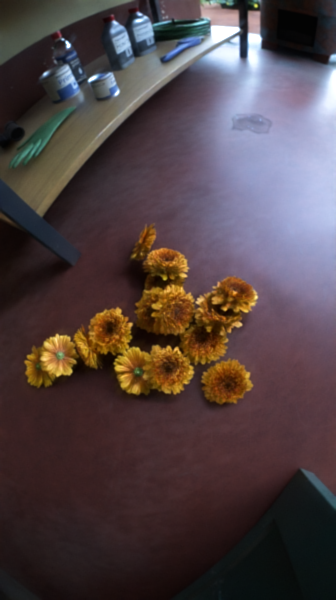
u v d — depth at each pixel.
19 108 0.602
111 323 0.469
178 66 0.553
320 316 0.464
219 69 0.829
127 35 0.508
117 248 0.577
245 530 0.344
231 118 0.682
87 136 0.473
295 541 0.209
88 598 0.275
